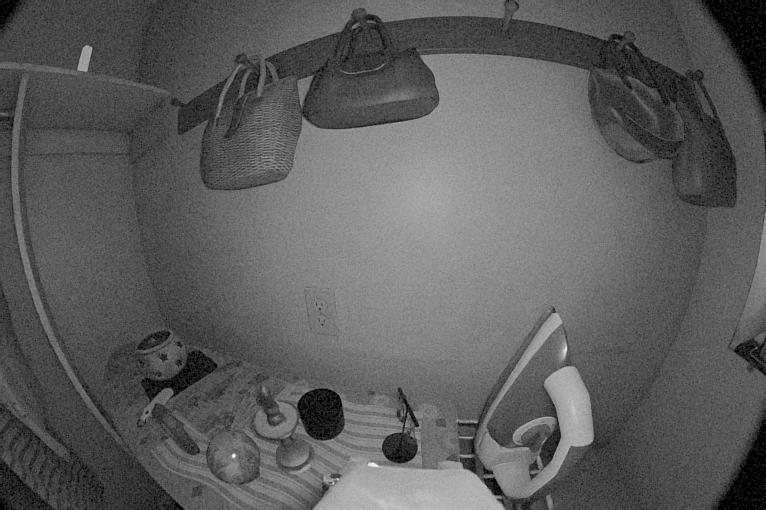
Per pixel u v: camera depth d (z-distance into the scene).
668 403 0.185
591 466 0.258
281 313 0.501
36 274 0.202
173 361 0.388
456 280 0.372
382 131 0.336
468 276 0.364
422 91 0.223
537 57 0.211
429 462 0.251
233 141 0.296
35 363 0.199
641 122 0.129
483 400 0.424
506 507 0.159
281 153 0.309
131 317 0.595
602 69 0.146
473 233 0.343
